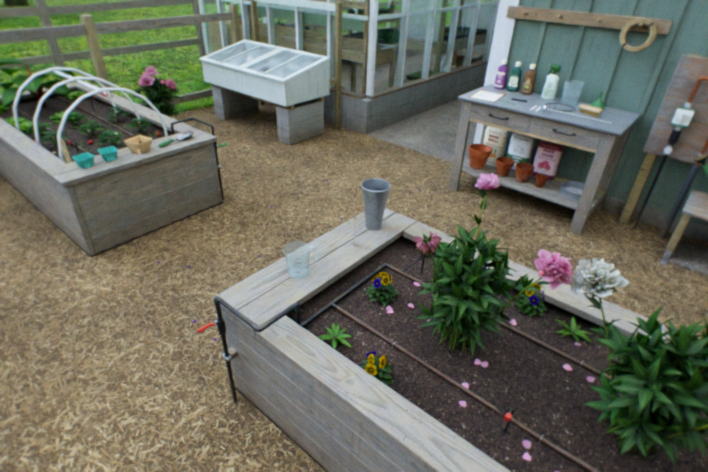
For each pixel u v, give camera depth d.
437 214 3.727
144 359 2.338
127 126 3.844
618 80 3.425
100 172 2.898
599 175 3.229
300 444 1.930
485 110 3.607
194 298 2.756
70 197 2.835
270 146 4.927
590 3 3.332
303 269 1.975
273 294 1.898
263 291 1.913
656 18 3.128
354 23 4.978
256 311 1.806
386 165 4.564
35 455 1.885
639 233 3.549
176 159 3.306
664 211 3.574
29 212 3.586
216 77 5.271
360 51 5.042
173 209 3.448
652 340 1.290
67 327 2.520
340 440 1.655
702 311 2.772
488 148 4.031
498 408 1.484
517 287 1.554
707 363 1.162
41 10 6.446
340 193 4.007
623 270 3.119
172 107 5.139
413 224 2.421
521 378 1.650
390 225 2.405
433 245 1.427
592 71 3.516
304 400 1.723
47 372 2.251
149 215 3.310
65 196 2.889
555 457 1.397
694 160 2.962
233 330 1.914
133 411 2.075
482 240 1.606
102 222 3.056
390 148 4.967
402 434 1.359
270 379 1.861
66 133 3.674
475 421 1.499
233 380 2.053
